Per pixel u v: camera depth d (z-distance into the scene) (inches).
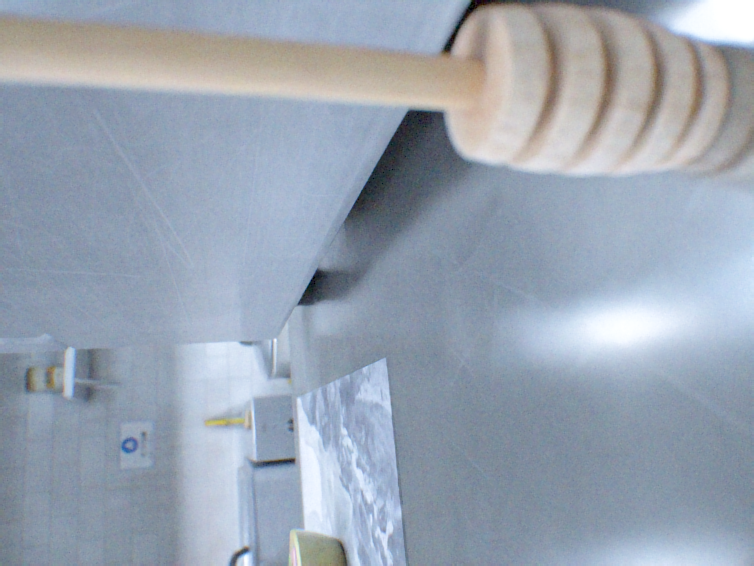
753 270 2.96
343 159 6.60
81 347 17.52
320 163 6.65
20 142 5.49
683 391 3.44
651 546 3.71
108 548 82.27
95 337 16.09
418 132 7.95
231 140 5.91
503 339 5.68
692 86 2.91
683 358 3.44
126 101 5.02
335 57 2.65
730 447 3.11
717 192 3.17
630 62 2.76
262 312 14.87
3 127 5.20
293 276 11.58
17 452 82.32
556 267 4.75
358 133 6.03
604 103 2.90
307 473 19.33
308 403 18.68
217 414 91.90
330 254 14.49
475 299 6.29
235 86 2.60
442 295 7.22
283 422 66.54
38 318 13.06
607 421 4.14
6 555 78.36
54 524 81.14
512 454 5.54
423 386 7.98
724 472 3.15
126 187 6.75
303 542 13.10
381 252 9.91
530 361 5.18
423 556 8.11
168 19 4.08
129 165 6.21
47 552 79.91
